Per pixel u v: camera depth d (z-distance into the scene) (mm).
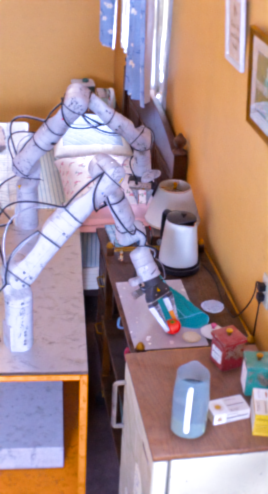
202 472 2168
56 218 2429
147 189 3219
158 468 2131
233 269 3053
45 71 5730
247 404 2270
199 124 3471
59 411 3029
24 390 3129
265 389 2270
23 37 5587
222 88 3104
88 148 4429
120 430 3170
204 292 2982
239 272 2978
